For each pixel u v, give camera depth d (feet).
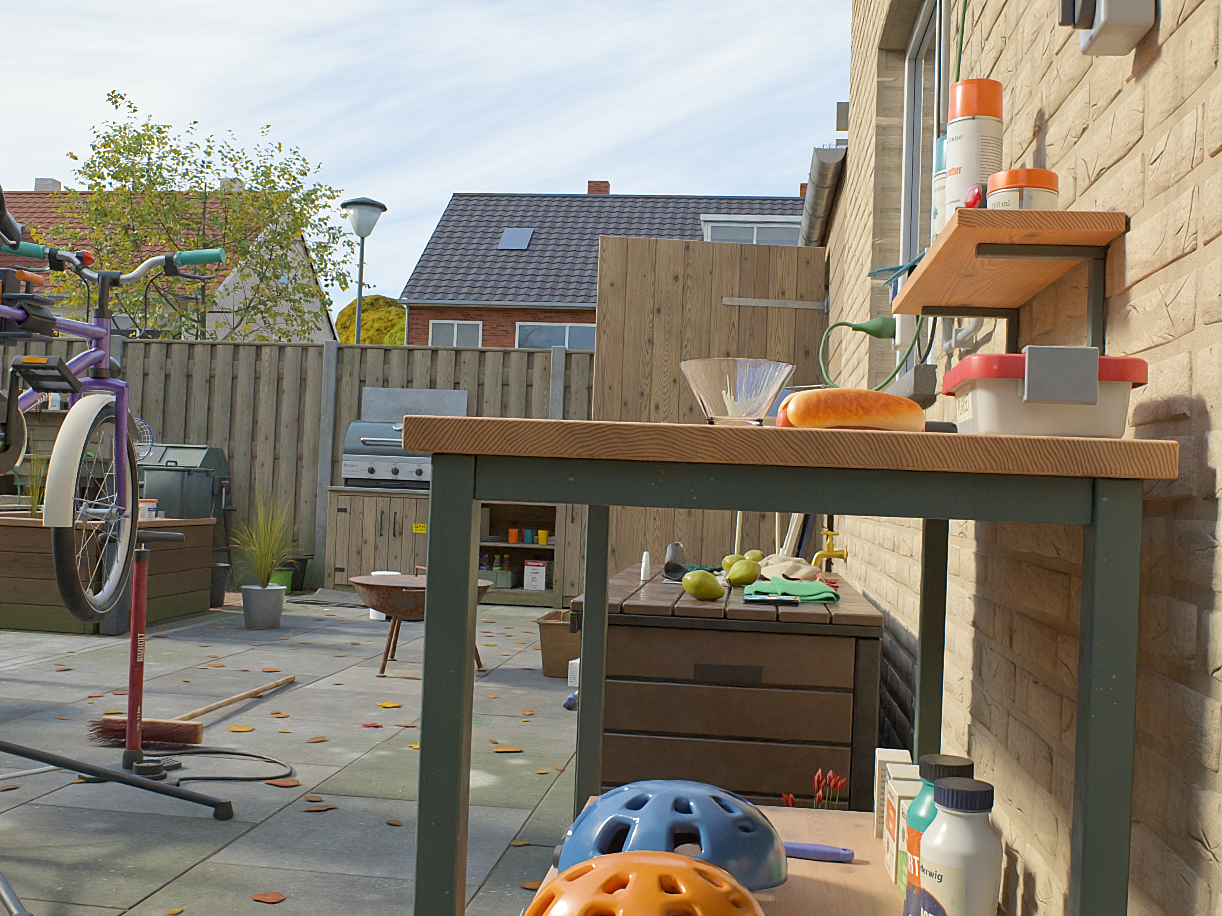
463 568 2.985
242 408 29.833
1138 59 3.412
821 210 18.531
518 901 7.684
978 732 5.470
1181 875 2.830
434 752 2.980
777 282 19.228
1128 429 3.428
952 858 3.400
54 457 8.341
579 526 26.625
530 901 7.693
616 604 7.632
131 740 10.440
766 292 19.213
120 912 7.145
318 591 26.720
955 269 4.158
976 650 5.612
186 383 30.027
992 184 3.674
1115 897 2.788
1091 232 3.507
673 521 19.038
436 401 29.041
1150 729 3.100
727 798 4.396
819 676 7.529
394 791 10.304
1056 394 2.836
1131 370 2.833
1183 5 3.030
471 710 3.062
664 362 19.085
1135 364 2.837
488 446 2.927
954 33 6.900
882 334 6.760
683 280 19.174
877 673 7.477
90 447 30.001
